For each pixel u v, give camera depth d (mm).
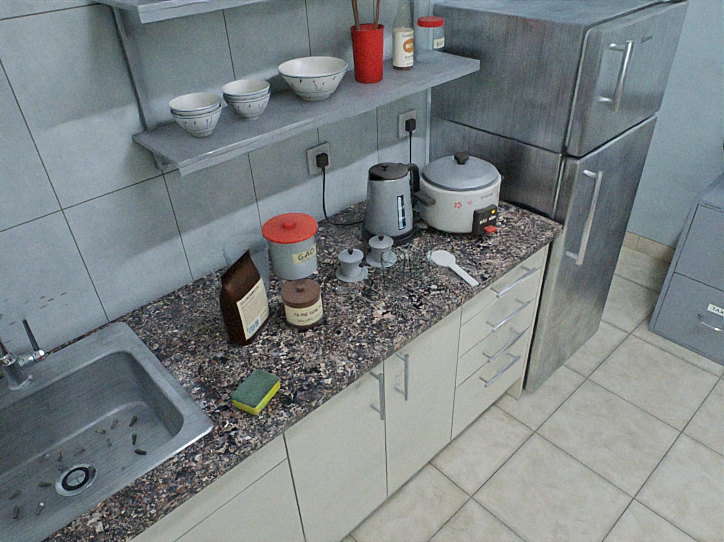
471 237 1704
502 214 1812
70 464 1281
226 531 1235
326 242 1714
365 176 1887
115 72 1196
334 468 1452
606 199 1900
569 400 2251
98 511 996
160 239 1443
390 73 1593
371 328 1376
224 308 1281
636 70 1633
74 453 1306
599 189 1659
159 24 1218
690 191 2755
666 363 2396
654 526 1803
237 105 1266
